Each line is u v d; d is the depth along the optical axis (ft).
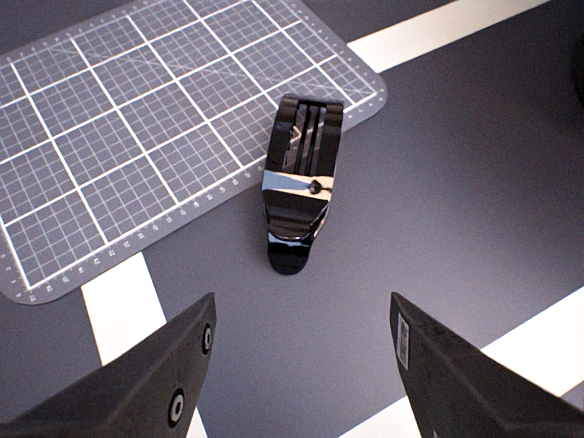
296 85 1.061
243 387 0.745
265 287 0.829
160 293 0.822
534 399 0.239
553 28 1.176
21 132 0.988
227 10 1.189
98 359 0.765
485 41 1.150
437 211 0.908
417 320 0.339
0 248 0.854
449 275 0.842
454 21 1.186
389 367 0.762
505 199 0.923
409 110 1.037
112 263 0.841
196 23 1.164
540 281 0.838
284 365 0.762
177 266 0.848
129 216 0.889
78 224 0.880
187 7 1.194
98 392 0.248
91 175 0.935
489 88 1.072
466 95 1.060
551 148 0.987
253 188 0.932
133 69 1.083
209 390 0.742
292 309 0.809
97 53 1.109
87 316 0.801
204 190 0.919
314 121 0.951
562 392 0.743
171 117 1.012
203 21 1.168
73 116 1.011
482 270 0.847
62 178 0.931
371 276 0.840
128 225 0.879
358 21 1.184
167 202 0.905
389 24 1.179
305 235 0.733
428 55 1.124
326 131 0.811
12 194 0.912
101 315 0.800
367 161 0.967
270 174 0.787
